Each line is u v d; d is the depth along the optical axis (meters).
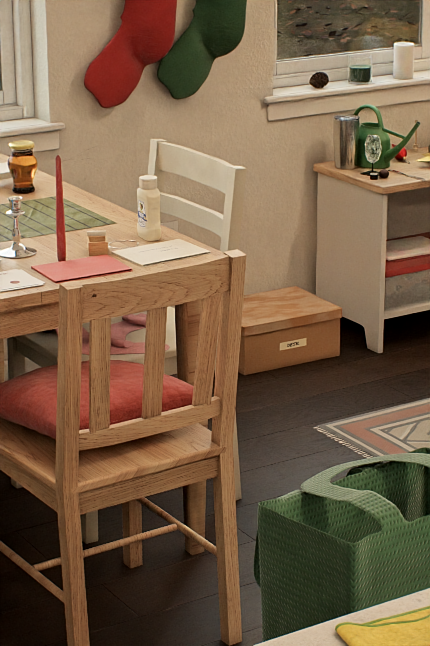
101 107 4.856
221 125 5.102
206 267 3.137
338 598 1.914
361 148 5.244
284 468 4.344
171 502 4.143
